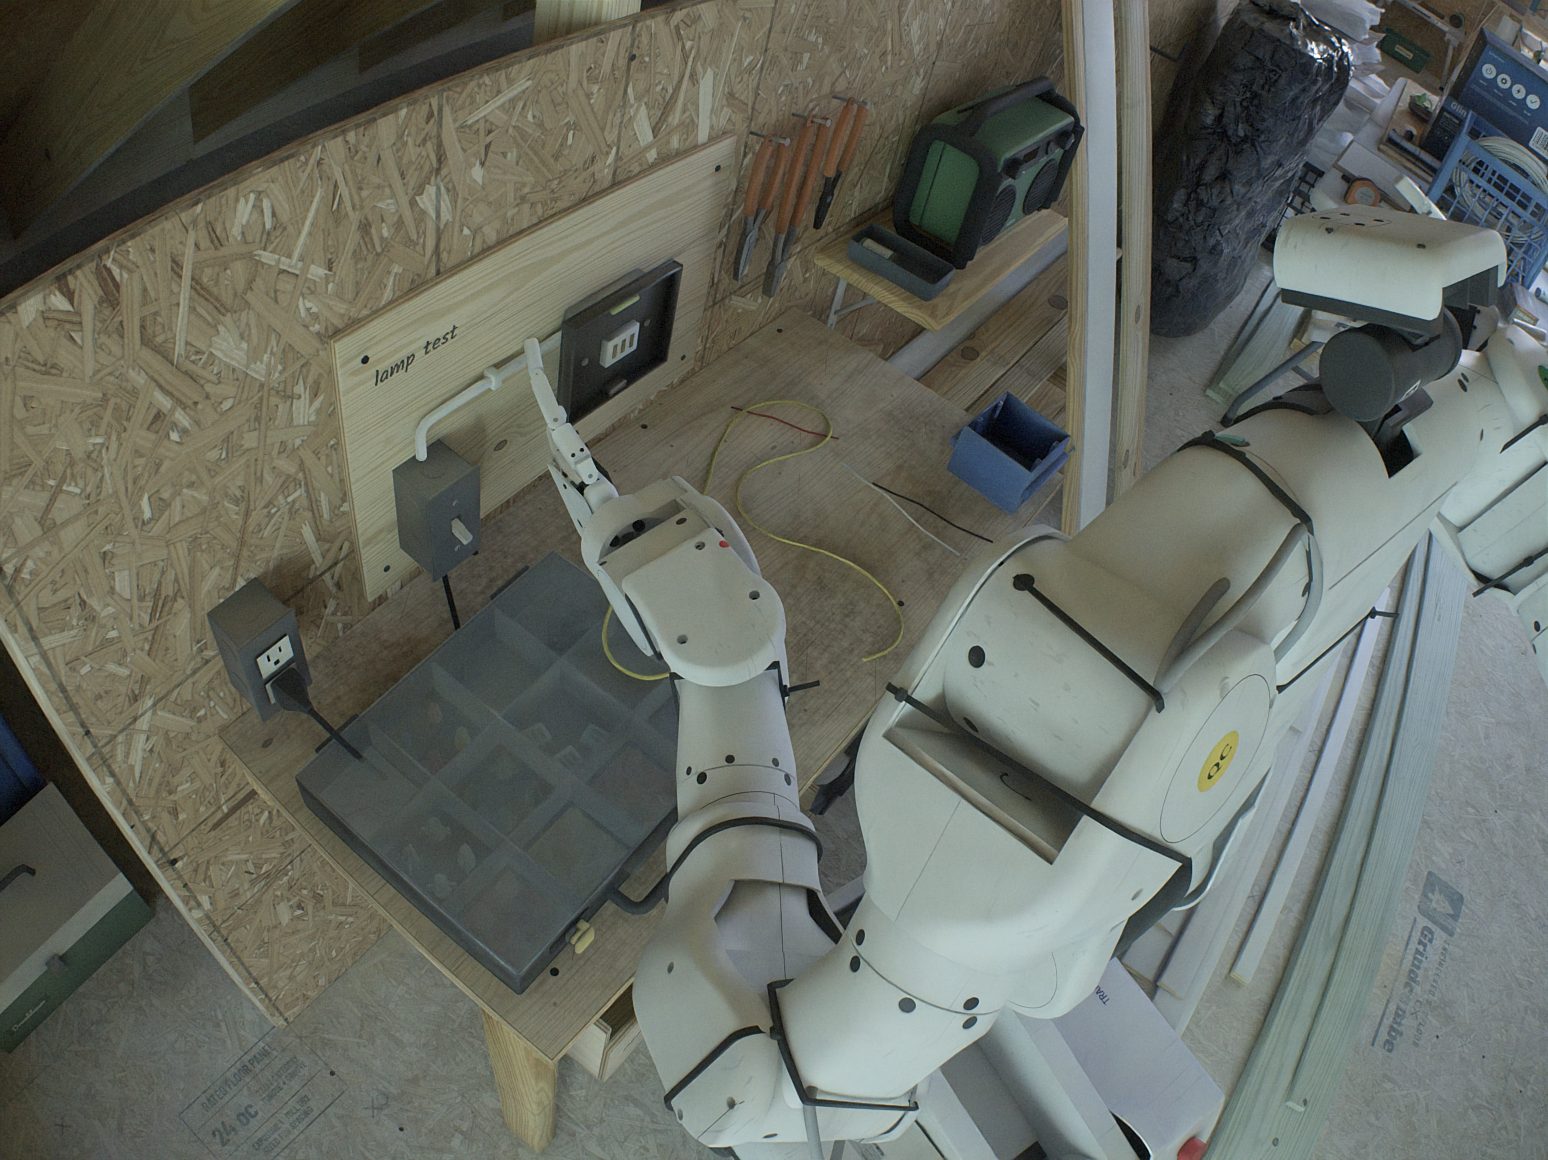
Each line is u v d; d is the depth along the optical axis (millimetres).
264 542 814
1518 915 1854
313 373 755
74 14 1293
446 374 879
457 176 758
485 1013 875
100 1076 1237
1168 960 1677
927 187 1369
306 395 762
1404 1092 1571
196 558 752
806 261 1372
